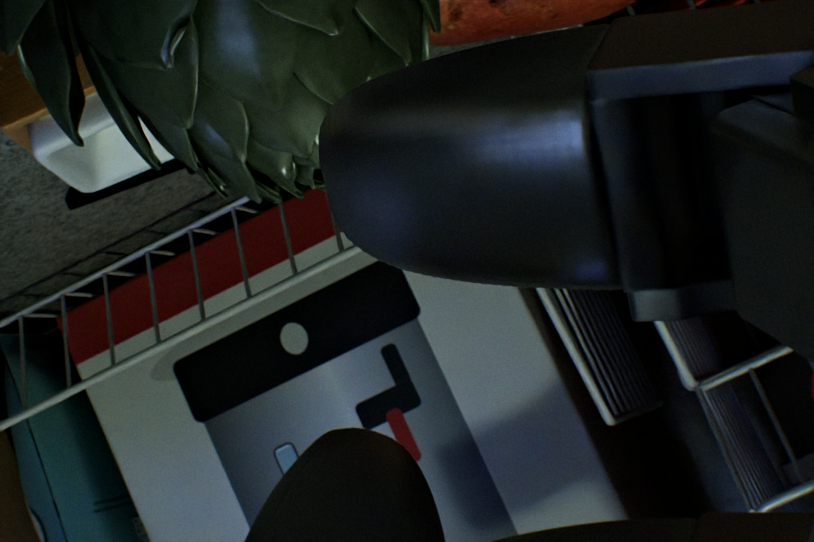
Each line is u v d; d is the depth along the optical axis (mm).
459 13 600
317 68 443
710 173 189
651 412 1293
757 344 1230
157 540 1074
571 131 177
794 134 161
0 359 1173
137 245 1097
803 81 162
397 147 187
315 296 1062
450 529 1032
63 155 659
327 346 1058
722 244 188
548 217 181
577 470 1019
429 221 188
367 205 192
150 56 441
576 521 1016
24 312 1059
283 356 1064
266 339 1067
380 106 189
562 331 957
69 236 999
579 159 178
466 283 1042
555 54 184
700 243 189
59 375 1106
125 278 1175
